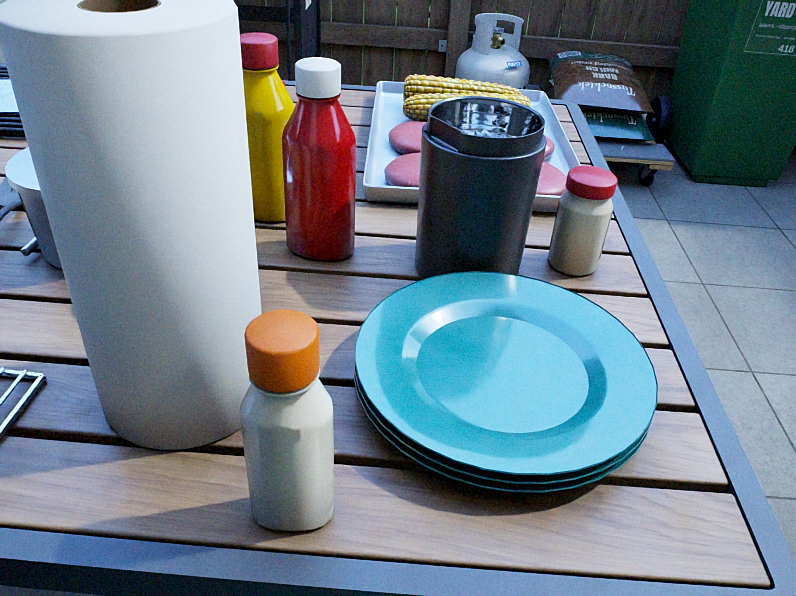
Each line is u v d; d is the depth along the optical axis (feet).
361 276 2.178
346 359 1.814
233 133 1.226
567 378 1.696
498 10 9.645
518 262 2.108
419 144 2.864
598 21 9.648
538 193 2.562
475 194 1.876
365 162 2.669
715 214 7.851
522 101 3.139
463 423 1.535
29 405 1.613
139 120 1.080
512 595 1.277
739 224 7.678
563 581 1.306
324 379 1.757
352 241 2.197
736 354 5.715
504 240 1.985
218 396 1.480
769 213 7.954
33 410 1.600
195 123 1.135
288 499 1.298
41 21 1.028
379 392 1.563
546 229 2.461
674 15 9.536
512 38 9.178
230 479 1.468
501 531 1.395
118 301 1.277
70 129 1.079
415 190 2.502
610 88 7.919
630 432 1.498
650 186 8.383
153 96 1.067
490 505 1.448
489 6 9.619
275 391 1.119
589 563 1.343
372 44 9.896
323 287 2.084
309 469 1.254
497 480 1.395
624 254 2.369
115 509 1.388
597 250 2.164
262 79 2.112
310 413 1.178
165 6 1.141
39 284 2.019
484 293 1.924
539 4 9.563
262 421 1.173
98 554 1.300
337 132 1.954
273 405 1.151
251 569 1.293
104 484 1.438
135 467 1.480
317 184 2.033
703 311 6.214
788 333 6.002
